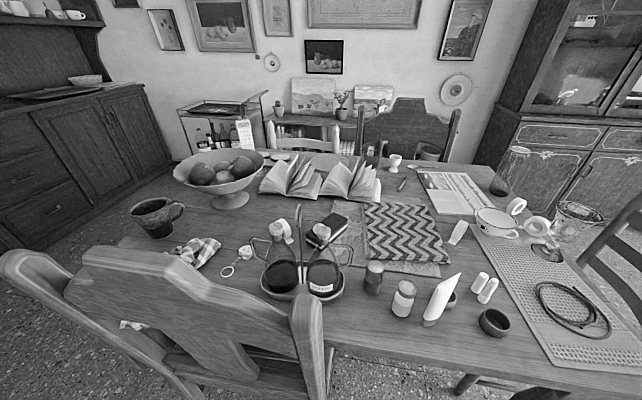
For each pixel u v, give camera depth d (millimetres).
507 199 830
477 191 860
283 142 1212
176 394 964
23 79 1674
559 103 1615
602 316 475
